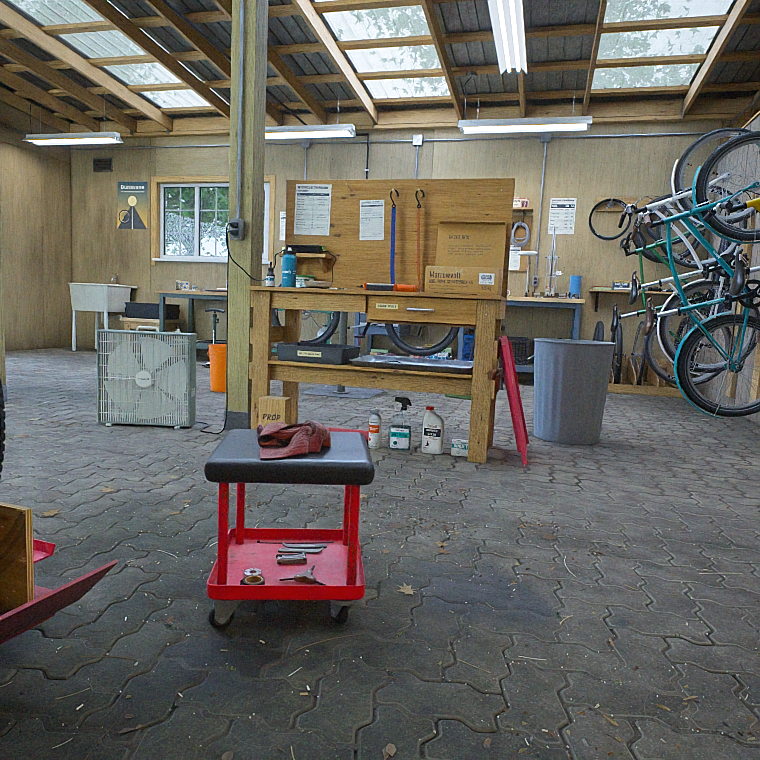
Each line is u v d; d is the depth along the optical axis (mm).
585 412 3439
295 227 3497
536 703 1132
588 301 6603
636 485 2668
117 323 8166
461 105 6539
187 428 3412
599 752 1012
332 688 1148
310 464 1281
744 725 1097
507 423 4039
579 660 1282
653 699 1161
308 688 1142
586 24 4962
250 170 3237
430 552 1819
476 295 2840
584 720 1091
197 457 2792
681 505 2403
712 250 3895
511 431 3768
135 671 1173
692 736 1062
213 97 6677
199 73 6350
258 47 3192
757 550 1958
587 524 2138
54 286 7994
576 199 6528
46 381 4978
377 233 3377
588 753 1008
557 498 2419
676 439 3758
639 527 2125
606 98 6283
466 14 4949
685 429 4130
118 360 3387
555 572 1717
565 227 6585
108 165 7944
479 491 2465
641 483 2701
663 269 6379
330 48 5343
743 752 1028
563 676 1228
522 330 6812
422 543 1889
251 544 1594
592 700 1149
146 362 3398
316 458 1304
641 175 6344
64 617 1357
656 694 1177
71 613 1375
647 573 1739
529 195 6649
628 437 3752
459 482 2585
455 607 1486
